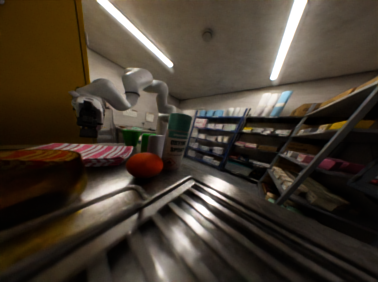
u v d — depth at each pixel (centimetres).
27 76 38.3
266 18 73.6
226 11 72.9
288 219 12.8
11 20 32.5
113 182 15.3
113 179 16.1
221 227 8.1
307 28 76.2
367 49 84.9
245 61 116.6
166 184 16.8
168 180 18.2
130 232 6.7
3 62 34.1
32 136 44.9
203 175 22.7
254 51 102.0
